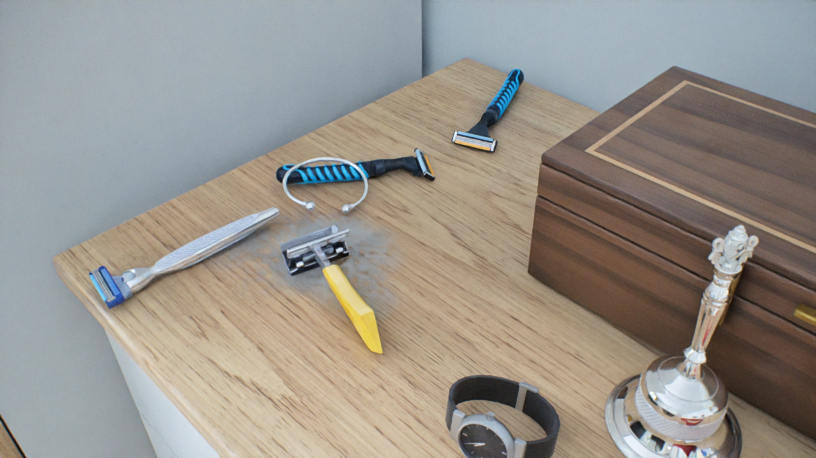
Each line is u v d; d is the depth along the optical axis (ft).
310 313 1.658
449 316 1.643
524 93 2.443
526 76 2.595
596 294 1.592
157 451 2.321
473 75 2.550
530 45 2.516
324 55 2.488
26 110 1.855
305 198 2.002
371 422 1.424
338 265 1.784
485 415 1.298
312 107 2.557
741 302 1.329
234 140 2.376
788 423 1.382
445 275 1.750
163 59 2.064
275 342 1.591
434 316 1.644
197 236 1.881
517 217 1.920
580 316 1.637
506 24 2.551
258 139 2.447
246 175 2.093
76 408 2.408
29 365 2.203
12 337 2.119
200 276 1.761
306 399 1.470
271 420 1.431
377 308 1.667
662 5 2.094
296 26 2.348
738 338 1.372
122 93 2.022
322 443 1.388
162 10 1.996
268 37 2.289
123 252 1.836
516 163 2.118
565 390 1.476
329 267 1.687
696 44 2.074
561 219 1.560
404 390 1.483
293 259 1.722
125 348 1.648
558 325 1.616
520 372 1.515
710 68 2.077
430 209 1.954
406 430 1.408
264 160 2.152
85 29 1.870
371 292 1.708
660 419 1.309
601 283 1.565
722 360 1.425
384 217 1.930
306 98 2.518
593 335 1.591
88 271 1.782
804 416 1.348
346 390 1.486
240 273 1.767
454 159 2.140
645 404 1.333
